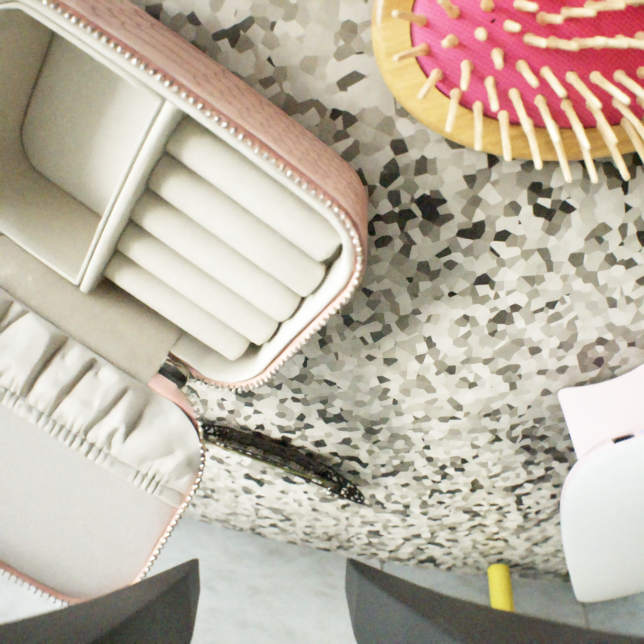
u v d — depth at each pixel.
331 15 0.099
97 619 0.057
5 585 0.193
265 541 0.255
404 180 0.122
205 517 0.252
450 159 0.116
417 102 0.098
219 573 0.233
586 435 0.146
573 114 0.086
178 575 0.087
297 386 0.175
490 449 0.183
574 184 0.114
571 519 0.131
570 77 0.083
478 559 0.244
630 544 0.127
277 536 0.253
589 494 0.126
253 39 0.104
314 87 0.110
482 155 0.114
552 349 0.148
